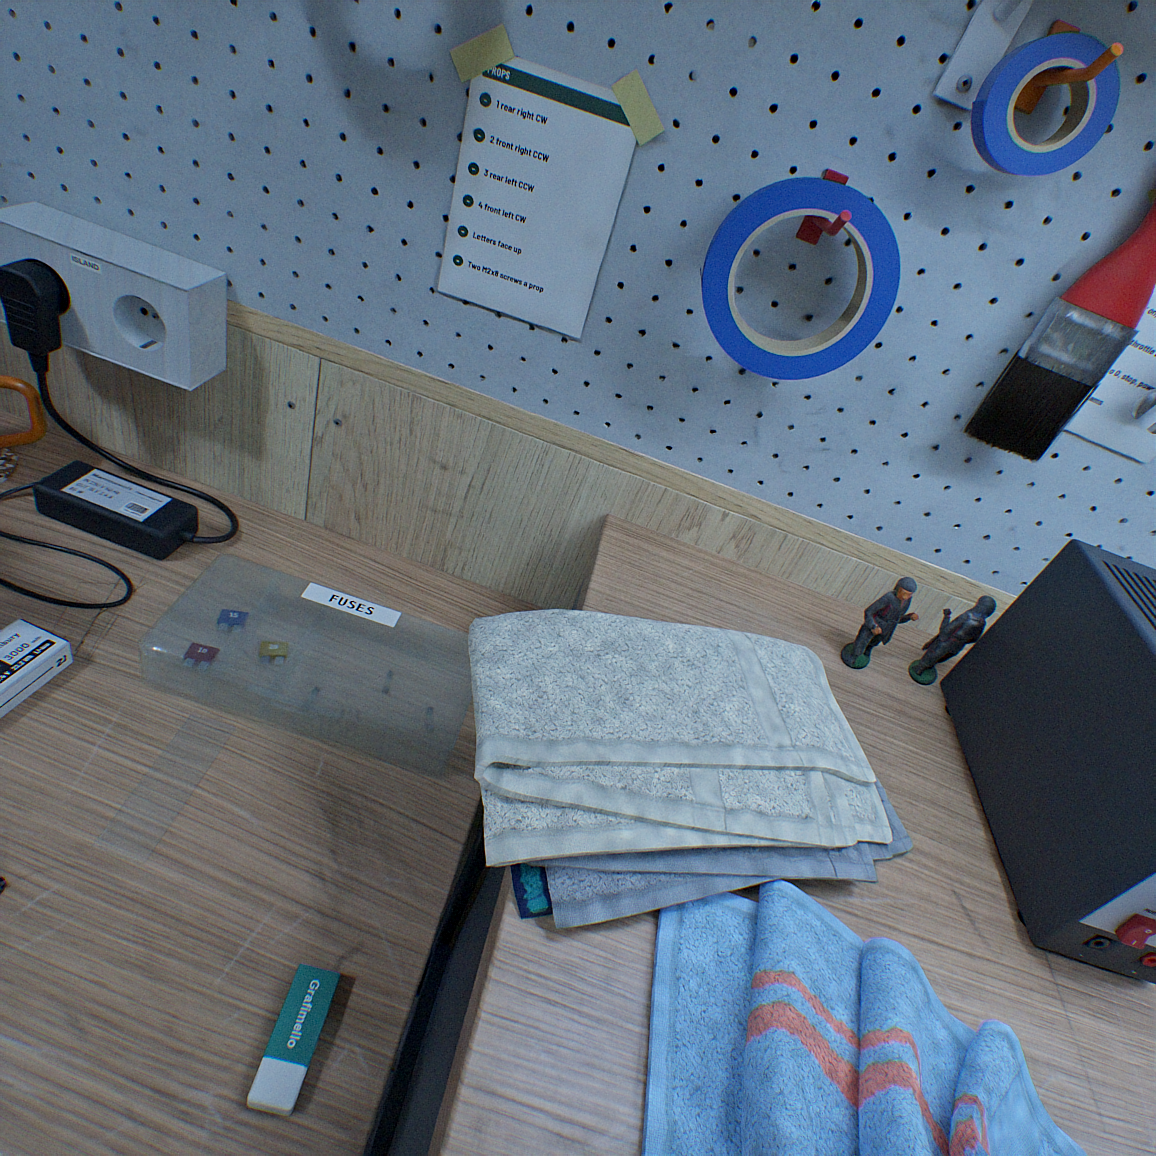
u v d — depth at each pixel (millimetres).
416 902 407
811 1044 269
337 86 429
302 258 493
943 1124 274
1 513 526
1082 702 385
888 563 551
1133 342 432
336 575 586
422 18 402
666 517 562
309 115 440
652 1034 278
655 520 565
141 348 504
